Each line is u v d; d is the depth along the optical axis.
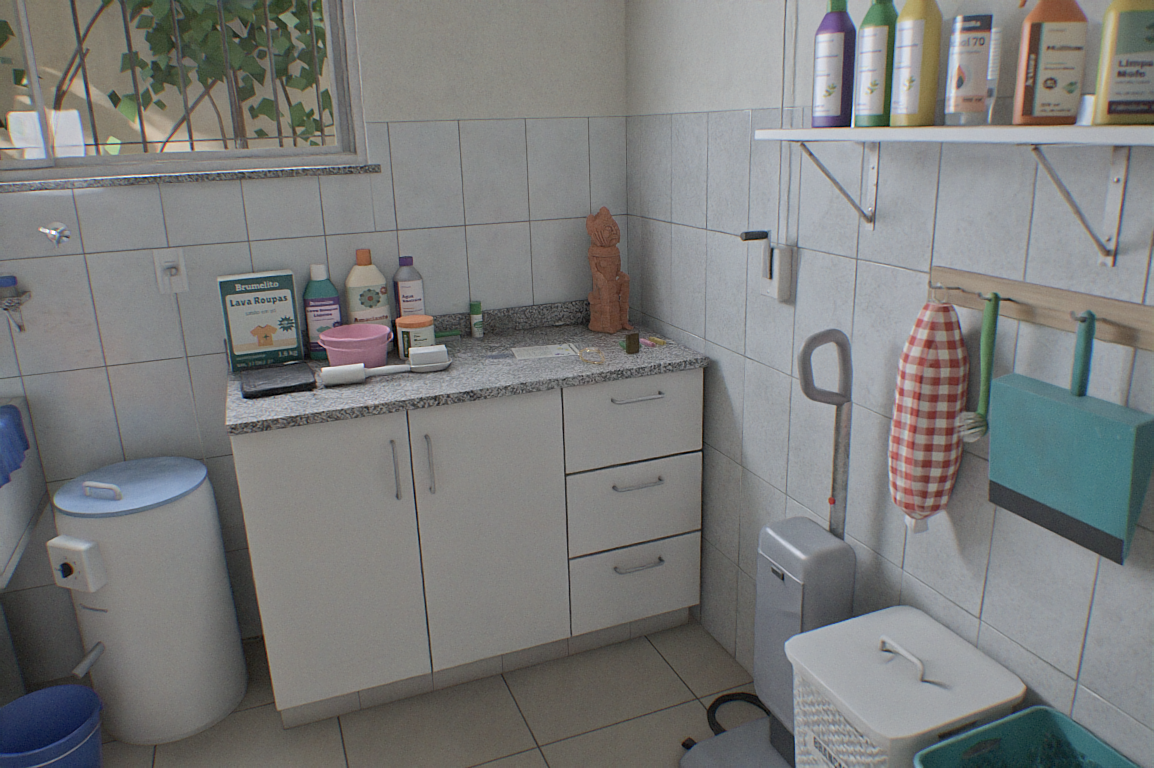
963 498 1.508
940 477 1.454
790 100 1.824
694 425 2.330
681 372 2.268
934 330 1.403
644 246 2.594
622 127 2.596
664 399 2.270
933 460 1.444
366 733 2.143
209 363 2.315
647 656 2.434
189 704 2.117
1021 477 1.295
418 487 2.064
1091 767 1.282
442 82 2.359
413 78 2.327
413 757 2.056
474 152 2.443
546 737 2.115
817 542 1.699
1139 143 0.905
